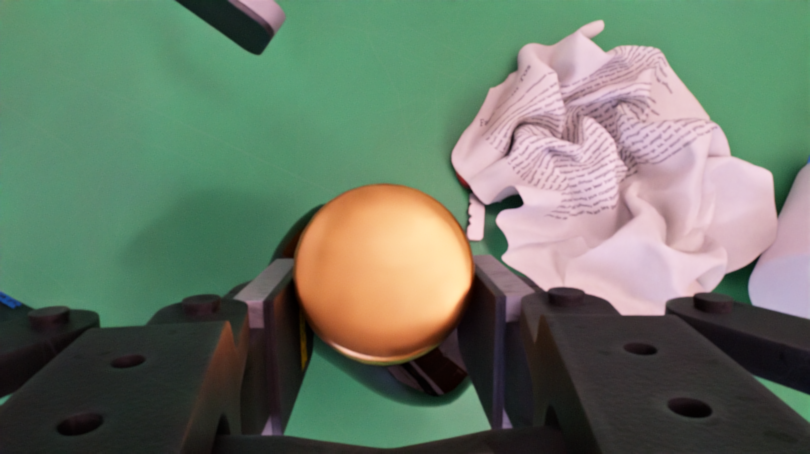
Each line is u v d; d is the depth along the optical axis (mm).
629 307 211
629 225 199
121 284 213
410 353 77
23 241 216
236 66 249
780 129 257
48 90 240
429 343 78
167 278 215
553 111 218
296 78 248
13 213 220
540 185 222
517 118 217
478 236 224
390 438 201
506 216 219
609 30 268
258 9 105
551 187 220
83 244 218
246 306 63
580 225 231
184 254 219
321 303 78
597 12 272
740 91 262
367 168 236
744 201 224
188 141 235
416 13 264
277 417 72
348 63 252
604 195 218
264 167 233
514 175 218
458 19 264
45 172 227
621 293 219
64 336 51
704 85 262
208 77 246
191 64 248
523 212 216
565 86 222
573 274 218
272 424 72
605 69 232
